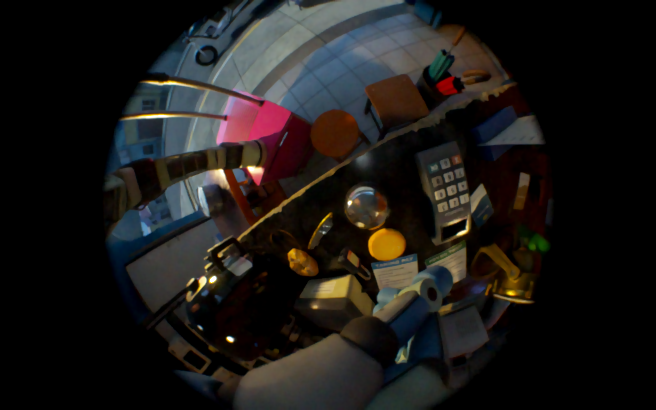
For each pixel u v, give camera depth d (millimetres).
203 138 1751
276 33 639
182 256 1000
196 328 103
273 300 280
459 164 118
